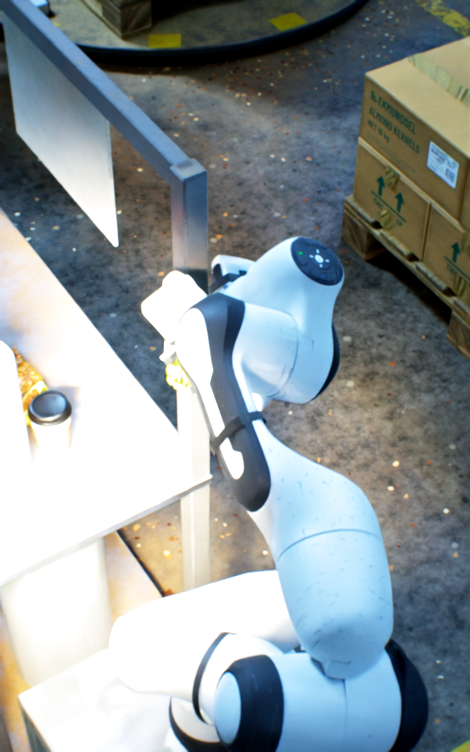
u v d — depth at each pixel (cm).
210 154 364.8
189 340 136.4
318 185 355.5
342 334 315.4
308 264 139.7
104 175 181.7
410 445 291.2
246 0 408.4
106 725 183.7
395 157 304.6
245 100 383.3
